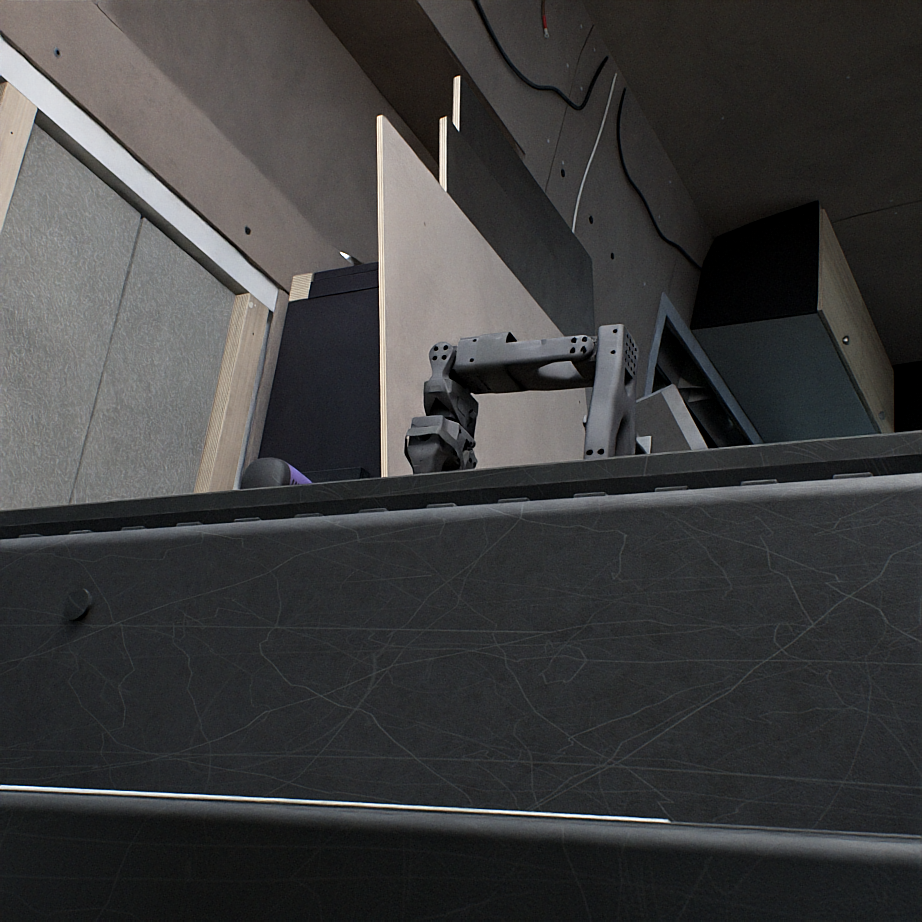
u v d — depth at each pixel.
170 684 0.673
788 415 3.970
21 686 0.721
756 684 0.530
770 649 0.533
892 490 0.537
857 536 0.535
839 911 0.327
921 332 4.125
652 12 2.952
